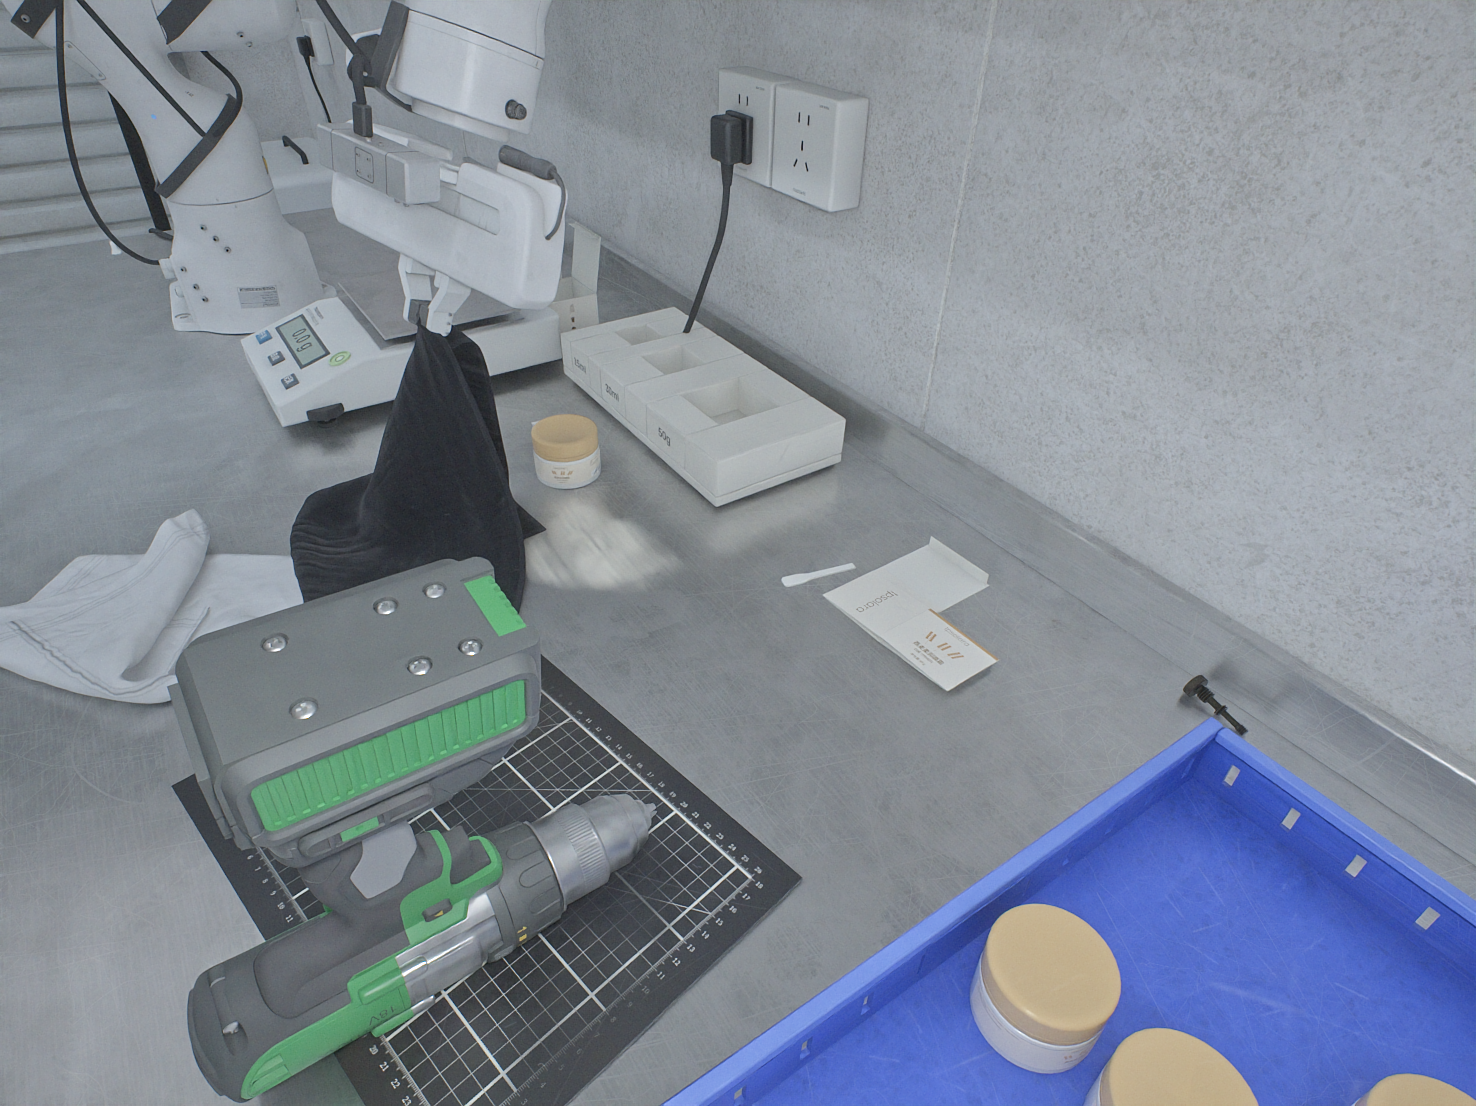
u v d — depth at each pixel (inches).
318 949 14.27
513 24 20.94
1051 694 23.16
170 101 34.19
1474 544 18.12
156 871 18.54
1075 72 21.88
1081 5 21.19
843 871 18.88
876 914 18.10
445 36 20.57
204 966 16.96
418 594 11.92
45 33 32.53
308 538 27.14
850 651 24.30
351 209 24.68
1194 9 19.15
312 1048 14.29
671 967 16.99
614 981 16.75
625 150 41.82
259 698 10.33
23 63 77.16
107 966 16.92
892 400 31.80
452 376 24.96
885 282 30.06
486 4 20.49
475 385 26.79
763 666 23.76
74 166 34.42
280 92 89.68
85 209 84.79
